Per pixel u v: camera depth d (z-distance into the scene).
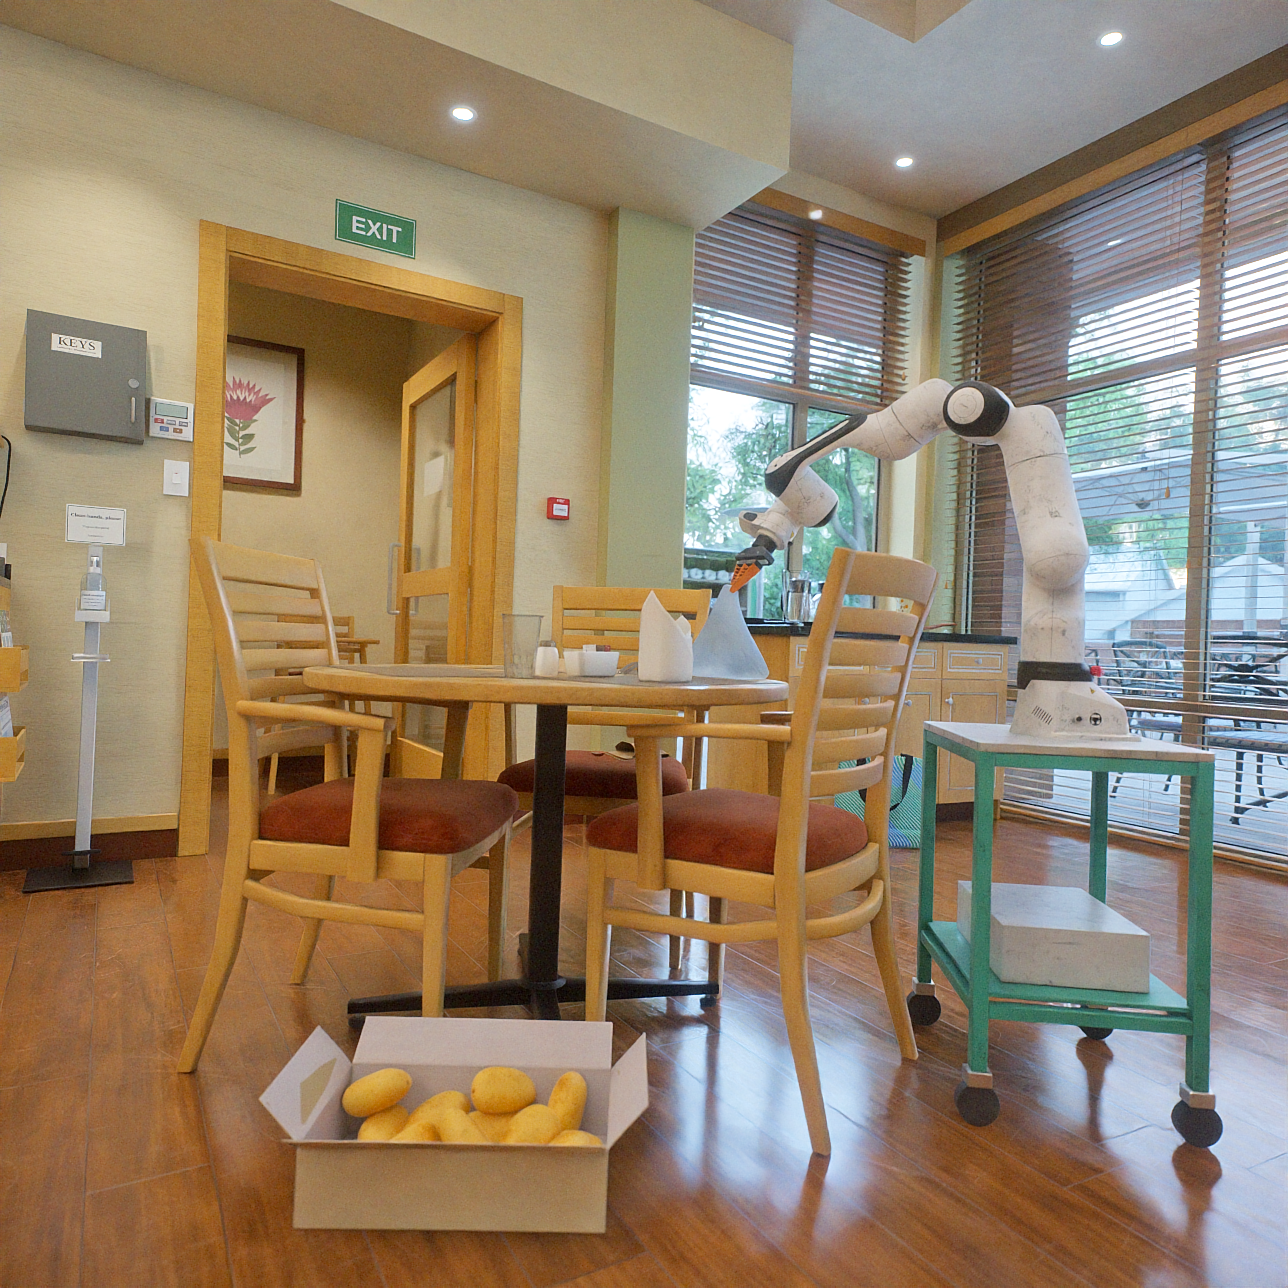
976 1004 1.577
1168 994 1.620
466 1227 1.254
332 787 1.864
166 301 3.190
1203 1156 1.523
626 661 2.739
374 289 3.545
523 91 3.164
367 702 4.755
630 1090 1.352
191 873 3.000
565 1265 1.193
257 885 1.671
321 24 2.874
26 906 2.617
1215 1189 1.432
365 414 5.308
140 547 3.158
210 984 1.670
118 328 3.038
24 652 2.641
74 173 3.059
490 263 3.764
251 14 2.847
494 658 3.776
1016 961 1.634
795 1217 1.308
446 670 1.921
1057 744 1.589
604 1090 1.495
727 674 2.100
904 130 4.184
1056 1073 1.789
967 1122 1.589
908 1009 1.985
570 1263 1.197
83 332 2.991
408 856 1.624
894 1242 1.265
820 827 1.674
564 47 3.143
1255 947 2.643
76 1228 1.247
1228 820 4.737
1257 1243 1.309
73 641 3.067
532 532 3.869
